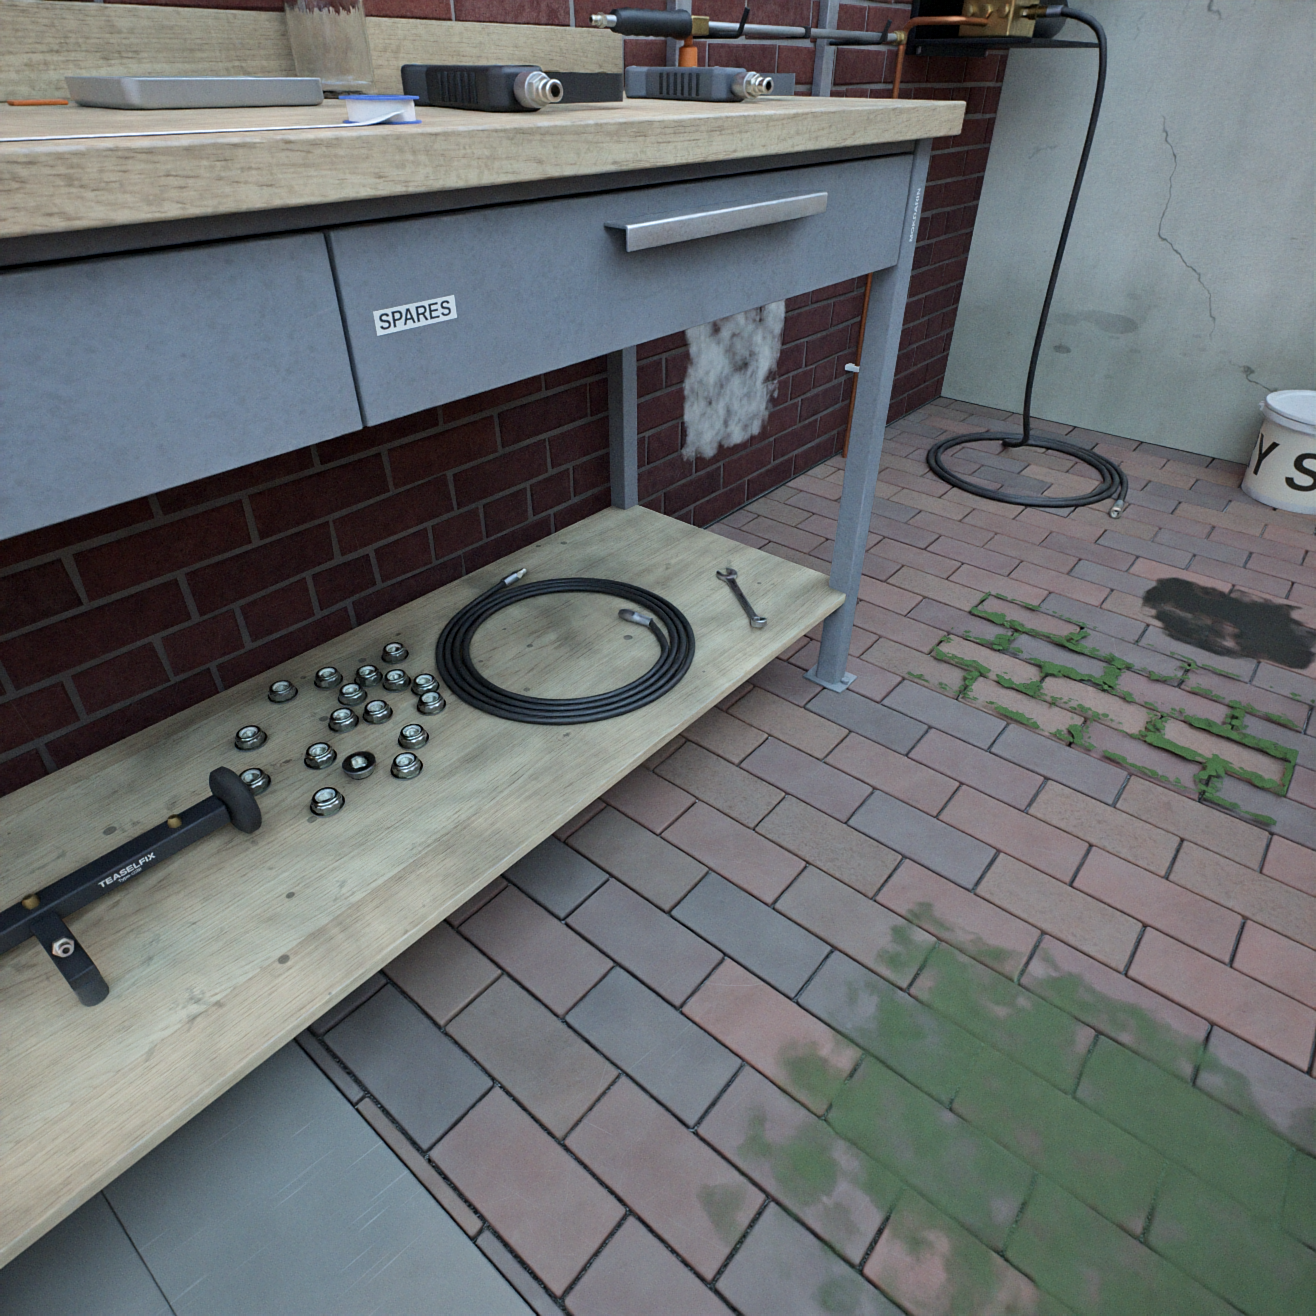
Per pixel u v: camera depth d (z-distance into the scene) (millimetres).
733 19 1515
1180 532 2081
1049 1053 972
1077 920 1125
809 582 1465
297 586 1263
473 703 1166
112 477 492
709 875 1185
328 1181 855
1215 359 2375
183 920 878
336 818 998
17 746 1046
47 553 994
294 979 822
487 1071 957
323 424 582
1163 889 1169
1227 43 2078
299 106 782
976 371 2815
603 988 1038
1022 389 2745
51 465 466
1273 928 1120
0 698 1013
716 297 862
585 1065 958
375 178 519
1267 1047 981
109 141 420
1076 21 2247
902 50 1899
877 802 1303
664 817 1275
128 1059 755
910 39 1953
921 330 2612
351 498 1277
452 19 1126
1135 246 2380
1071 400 2664
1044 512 2165
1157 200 2303
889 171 1029
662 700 1189
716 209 777
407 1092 931
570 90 737
